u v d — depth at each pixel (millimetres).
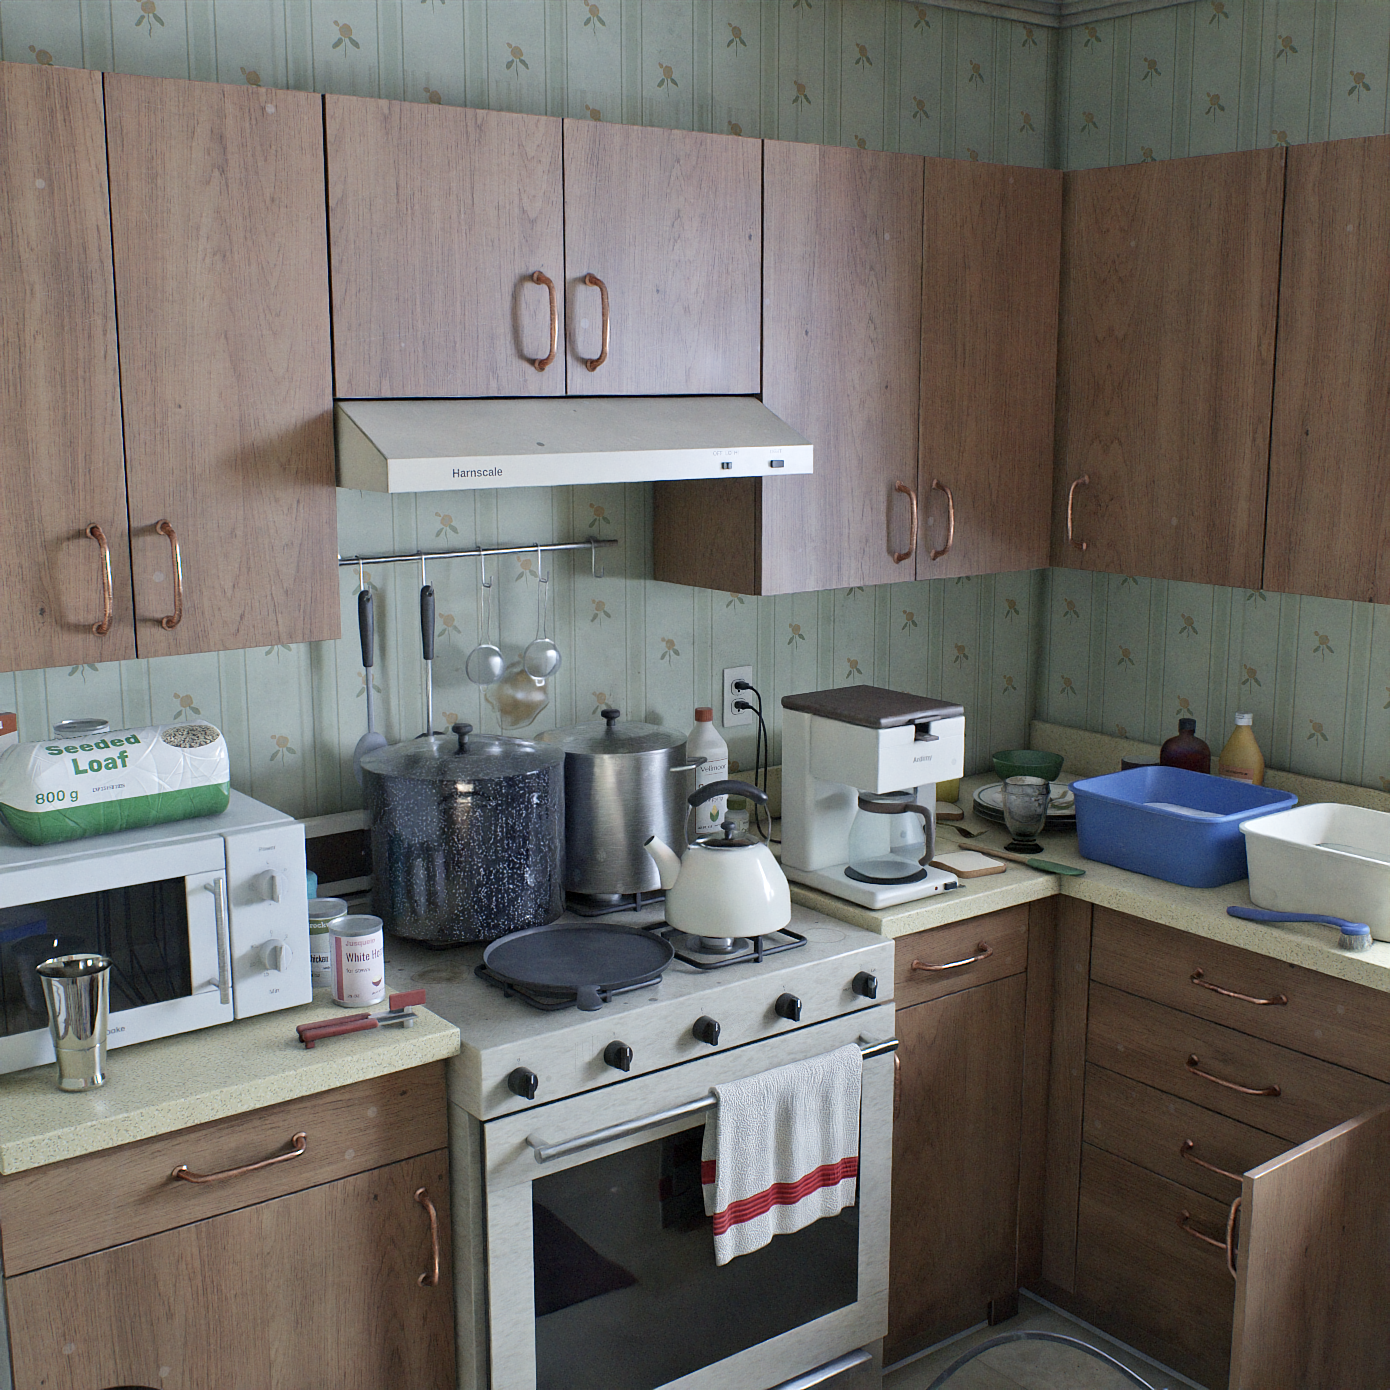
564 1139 2319
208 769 2308
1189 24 3332
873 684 3537
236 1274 2197
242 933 2277
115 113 2155
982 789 3430
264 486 2348
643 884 2832
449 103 2771
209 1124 2144
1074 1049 3094
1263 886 2799
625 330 2667
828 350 2922
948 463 3134
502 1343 2364
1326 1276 2436
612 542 3037
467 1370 2416
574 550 3045
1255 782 3272
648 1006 2443
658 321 2702
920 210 3002
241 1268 2200
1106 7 3467
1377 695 3175
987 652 3730
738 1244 2517
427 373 2472
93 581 2226
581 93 2916
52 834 2185
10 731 2329
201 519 2301
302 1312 2264
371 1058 2225
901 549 3094
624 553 3111
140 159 2182
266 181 2286
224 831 2274
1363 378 2787
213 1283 2179
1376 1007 2594
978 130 3487
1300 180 2836
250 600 2360
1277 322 2909
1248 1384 2340
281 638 2396
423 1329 2385
